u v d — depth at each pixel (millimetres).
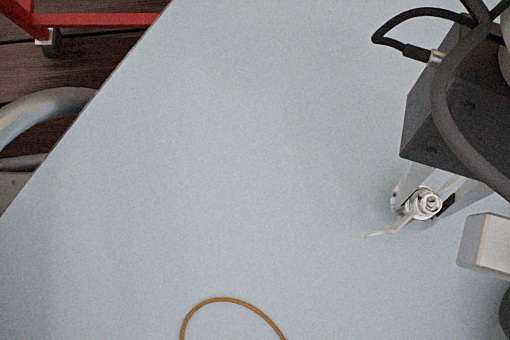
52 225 555
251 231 555
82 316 551
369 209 556
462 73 322
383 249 554
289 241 555
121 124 560
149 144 559
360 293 552
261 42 564
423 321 551
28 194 557
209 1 566
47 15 1101
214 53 563
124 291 552
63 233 555
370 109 561
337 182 557
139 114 560
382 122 560
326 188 557
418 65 563
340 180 557
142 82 562
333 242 555
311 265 554
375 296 552
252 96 561
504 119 337
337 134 559
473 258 257
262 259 554
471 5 300
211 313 551
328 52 563
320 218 556
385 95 561
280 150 559
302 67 563
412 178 454
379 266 553
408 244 554
